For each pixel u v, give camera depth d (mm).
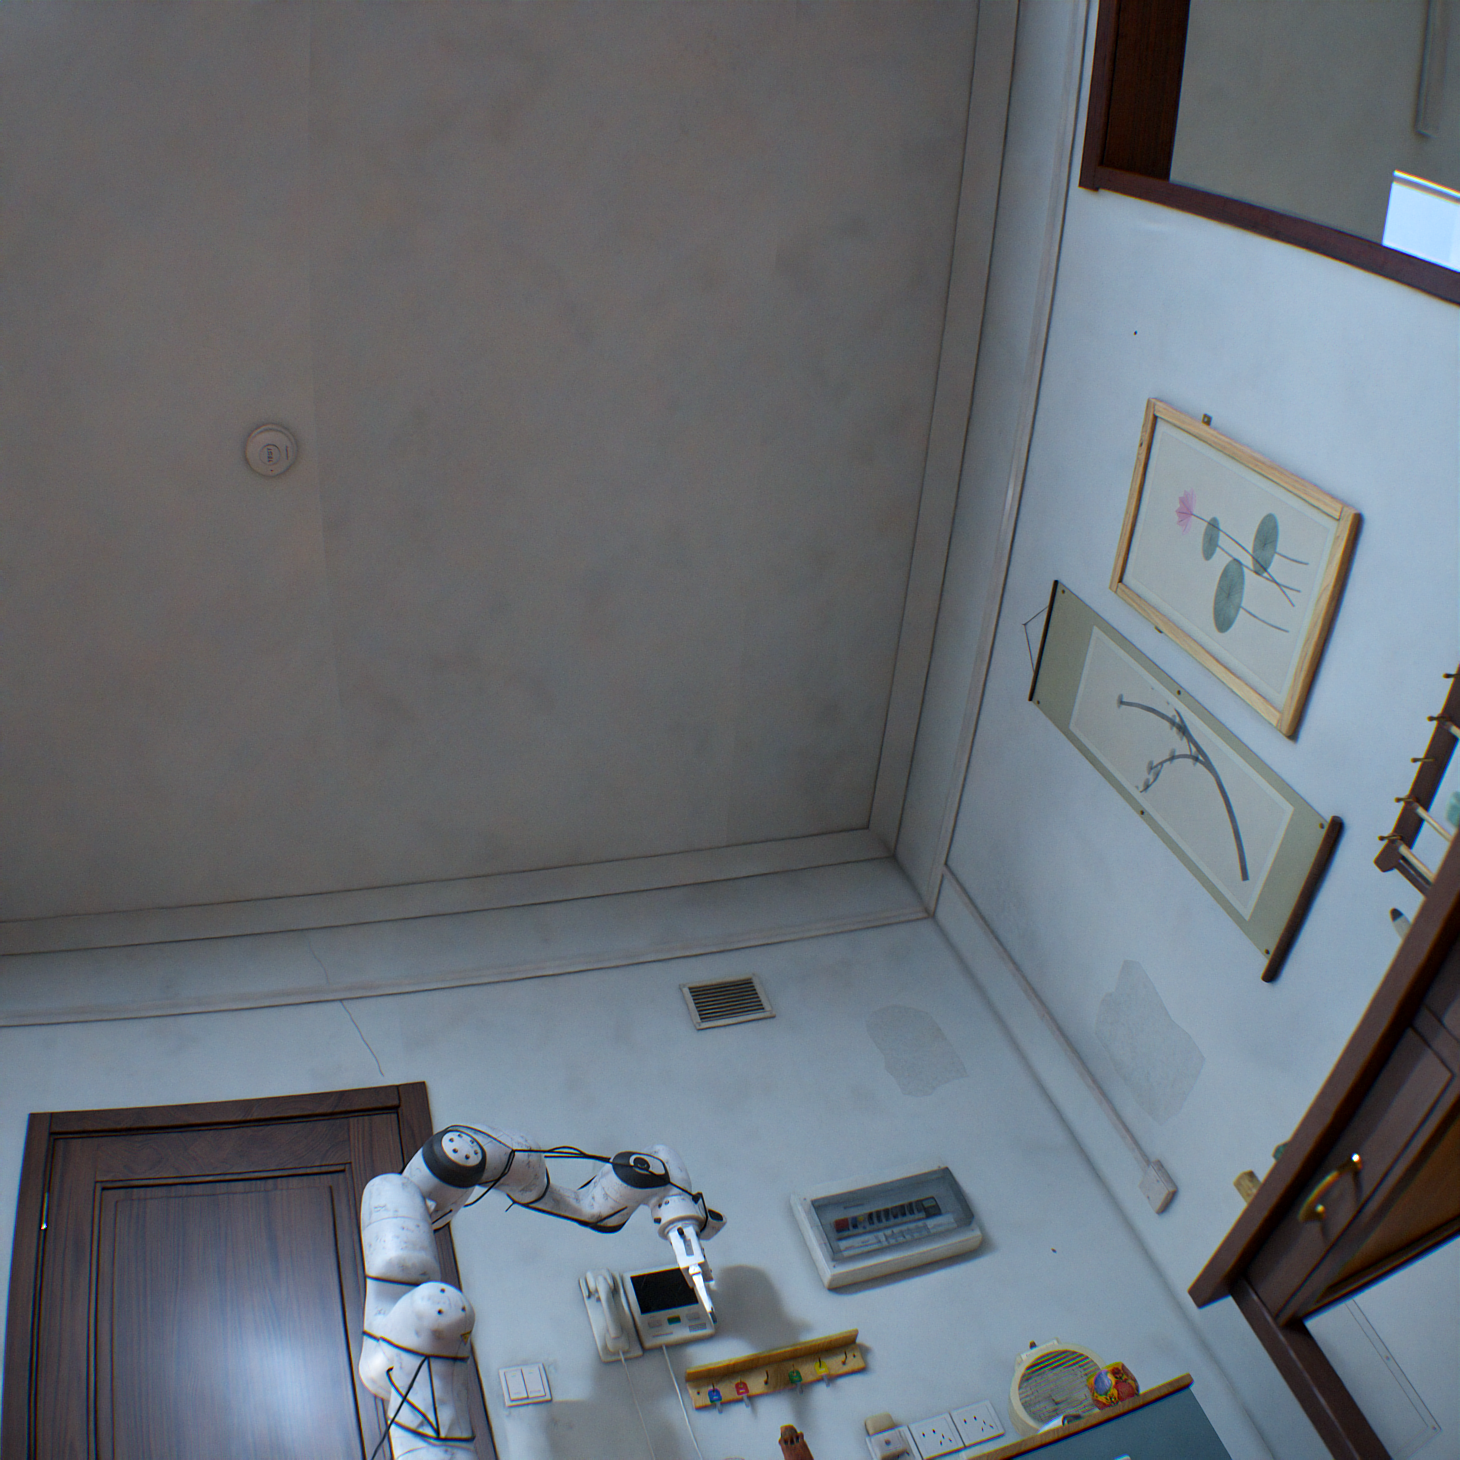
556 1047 2652
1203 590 1913
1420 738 1462
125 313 2036
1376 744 1553
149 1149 2236
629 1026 2730
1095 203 2038
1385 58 2431
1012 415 2478
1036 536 2453
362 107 1966
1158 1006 2158
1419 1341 1410
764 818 3239
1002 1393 1910
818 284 2452
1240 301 1705
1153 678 2099
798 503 2741
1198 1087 2033
